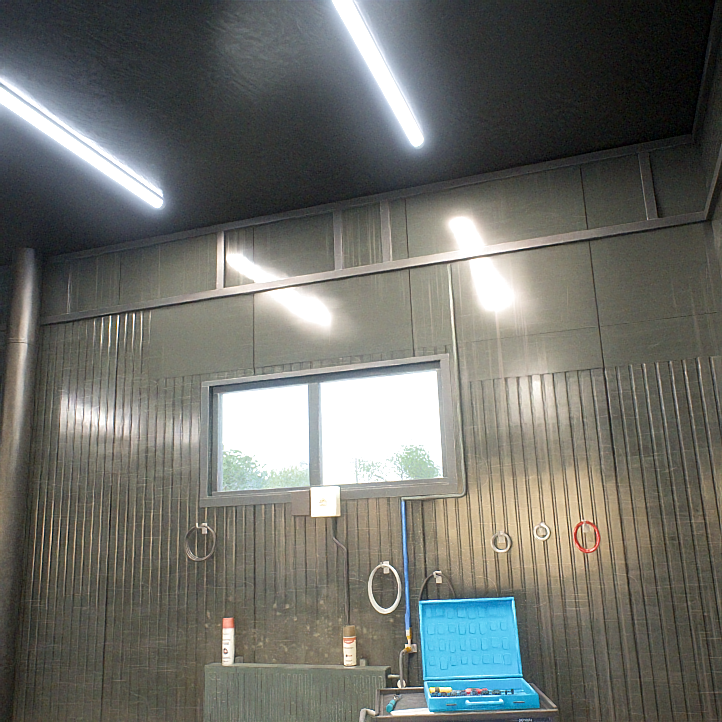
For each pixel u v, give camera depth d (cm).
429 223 418.5
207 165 392.9
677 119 366.1
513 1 279.6
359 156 389.8
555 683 346.6
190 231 470.3
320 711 367.1
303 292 436.2
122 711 417.6
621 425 361.5
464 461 381.1
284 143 374.0
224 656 391.9
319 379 426.1
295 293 437.8
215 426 442.3
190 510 430.7
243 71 315.1
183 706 406.0
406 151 386.6
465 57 311.6
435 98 340.2
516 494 371.1
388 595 381.6
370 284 422.7
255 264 451.4
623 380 365.7
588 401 369.1
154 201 423.3
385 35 295.8
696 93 344.4
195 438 439.9
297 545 404.0
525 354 384.2
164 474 441.7
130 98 331.1
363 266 423.9
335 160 393.0
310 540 402.1
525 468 372.3
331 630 387.6
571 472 364.5
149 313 470.9
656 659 334.9
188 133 361.3
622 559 348.5
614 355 369.2
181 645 414.2
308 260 439.6
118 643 427.7
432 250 414.3
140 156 381.1
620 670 338.8
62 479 465.7
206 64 309.5
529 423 376.5
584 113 357.5
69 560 451.0
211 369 445.9
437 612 327.0
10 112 338.1
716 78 312.2
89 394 472.9
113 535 444.4
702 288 362.1
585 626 347.6
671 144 379.9
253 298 446.8
